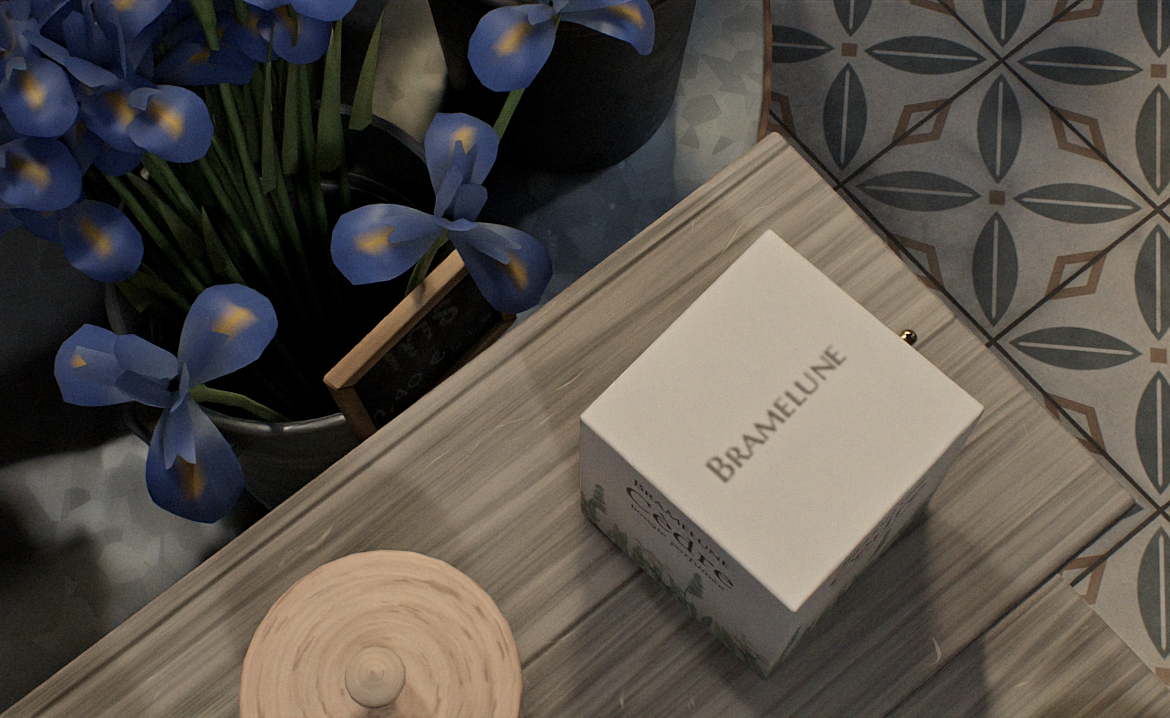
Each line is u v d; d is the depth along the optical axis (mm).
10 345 1372
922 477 533
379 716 515
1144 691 796
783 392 539
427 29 1461
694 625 614
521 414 641
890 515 539
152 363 769
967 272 1710
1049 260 1713
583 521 627
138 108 860
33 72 847
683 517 531
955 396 538
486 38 822
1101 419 1659
